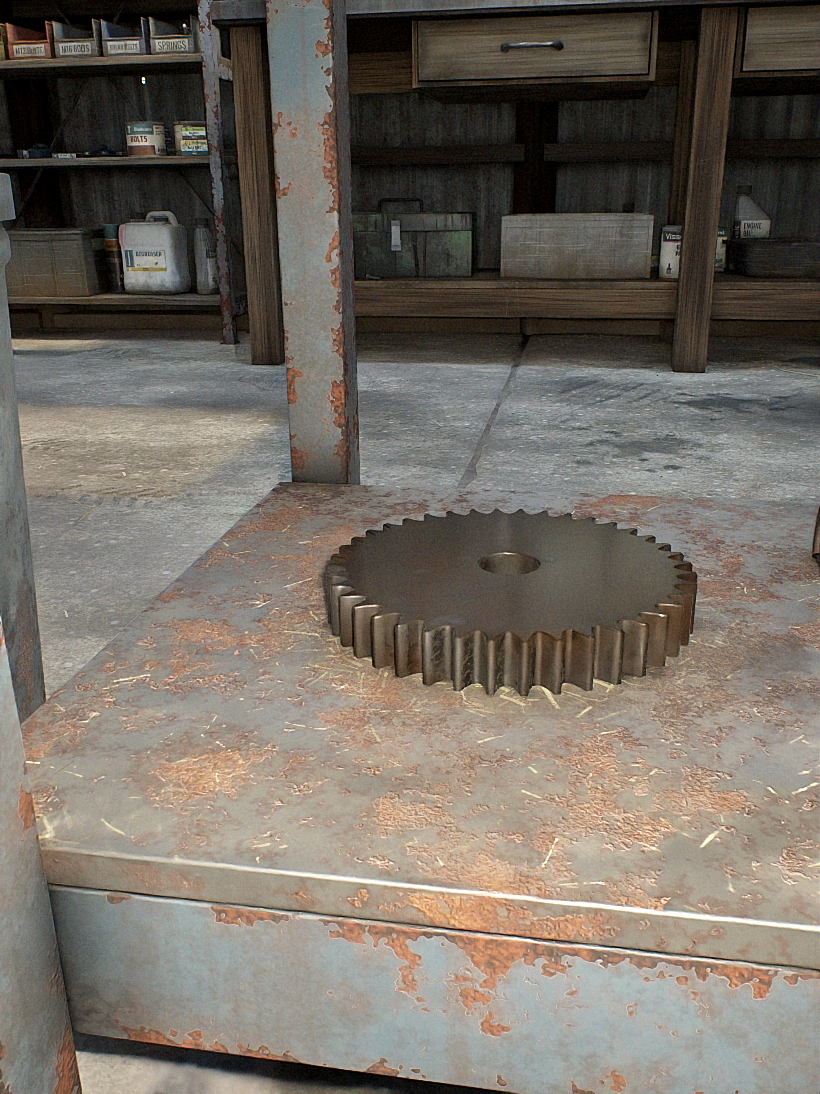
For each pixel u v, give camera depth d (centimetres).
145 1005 39.6
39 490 160.1
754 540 69.0
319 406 81.7
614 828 38.2
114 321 346.1
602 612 50.2
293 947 37.2
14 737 35.1
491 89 251.0
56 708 47.7
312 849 37.2
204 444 187.9
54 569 126.4
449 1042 37.5
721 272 280.1
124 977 39.3
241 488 159.8
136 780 41.8
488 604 51.3
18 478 68.2
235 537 70.9
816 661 51.4
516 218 264.8
